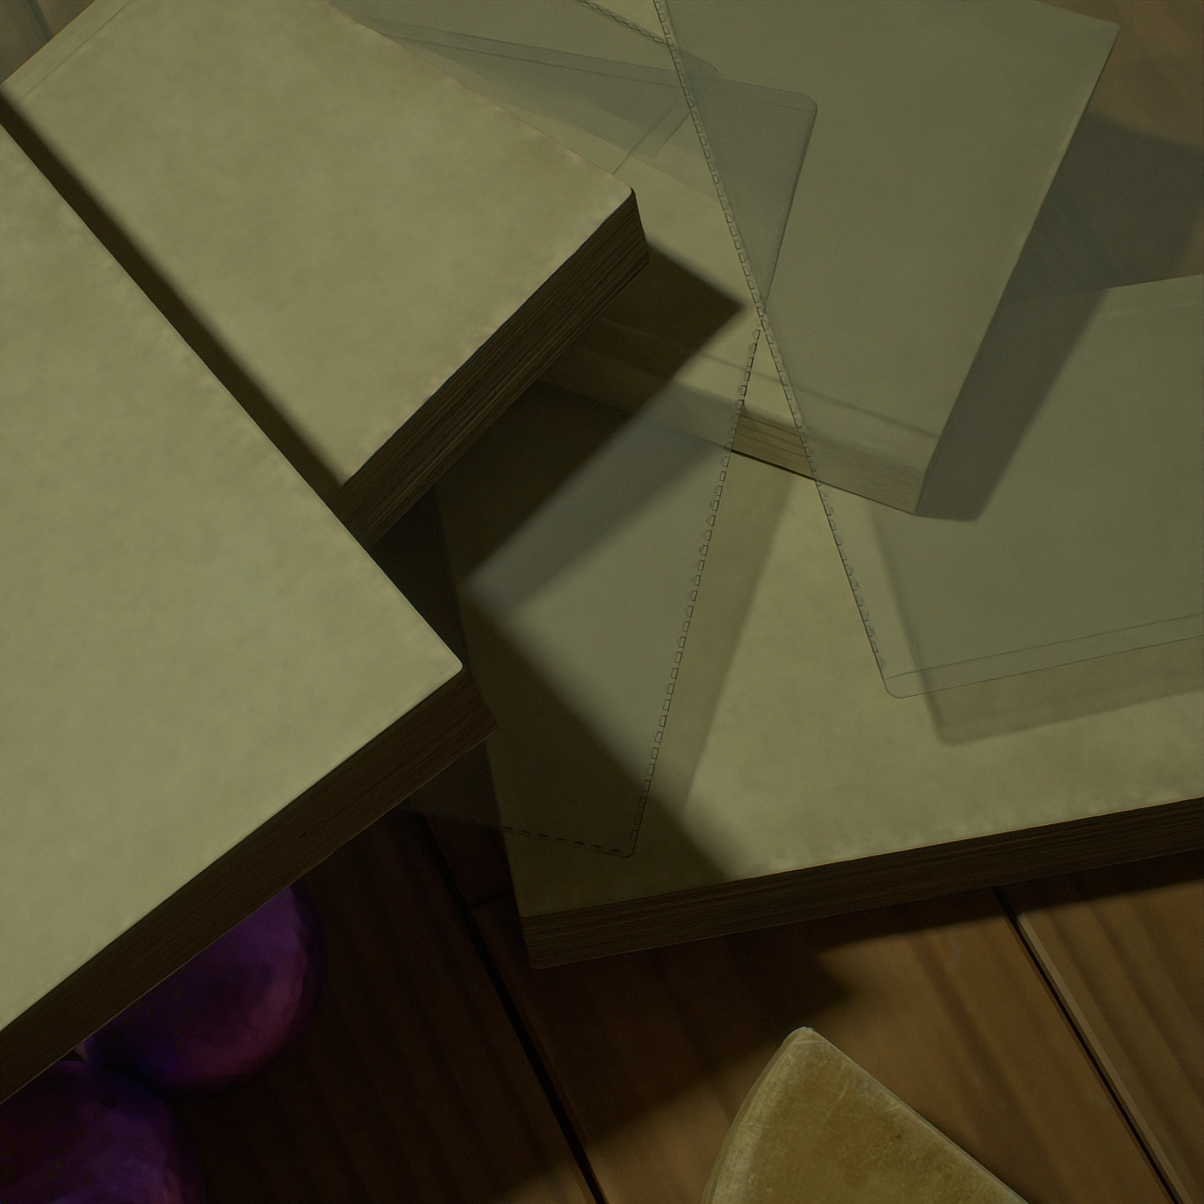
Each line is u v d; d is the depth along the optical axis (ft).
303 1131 1.298
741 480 1.425
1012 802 1.319
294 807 1.087
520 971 1.343
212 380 1.192
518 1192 1.287
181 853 1.083
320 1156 1.292
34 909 1.088
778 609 1.378
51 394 1.209
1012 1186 1.296
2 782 1.120
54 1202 1.132
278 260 1.344
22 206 1.267
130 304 1.224
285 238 1.351
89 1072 1.190
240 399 1.303
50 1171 1.137
